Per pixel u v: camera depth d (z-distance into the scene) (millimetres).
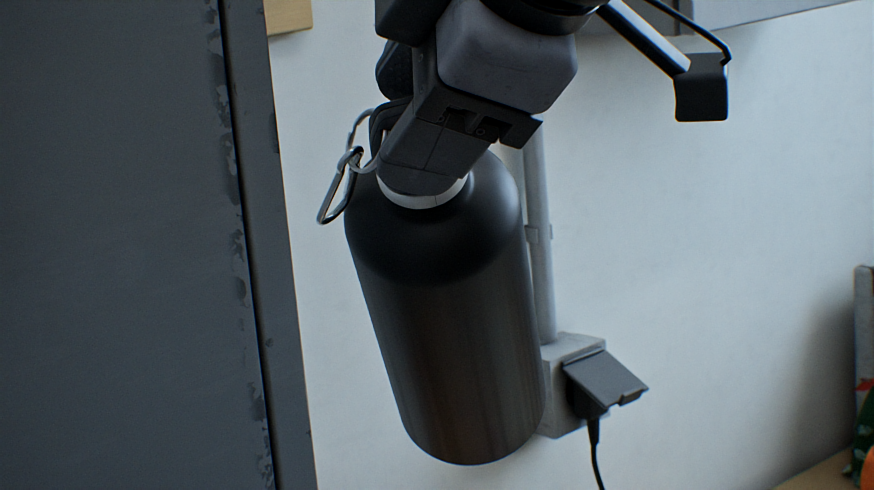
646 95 1550
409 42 681
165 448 620
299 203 1281
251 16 624
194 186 616
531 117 676
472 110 670
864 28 1790
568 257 1501
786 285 1744
